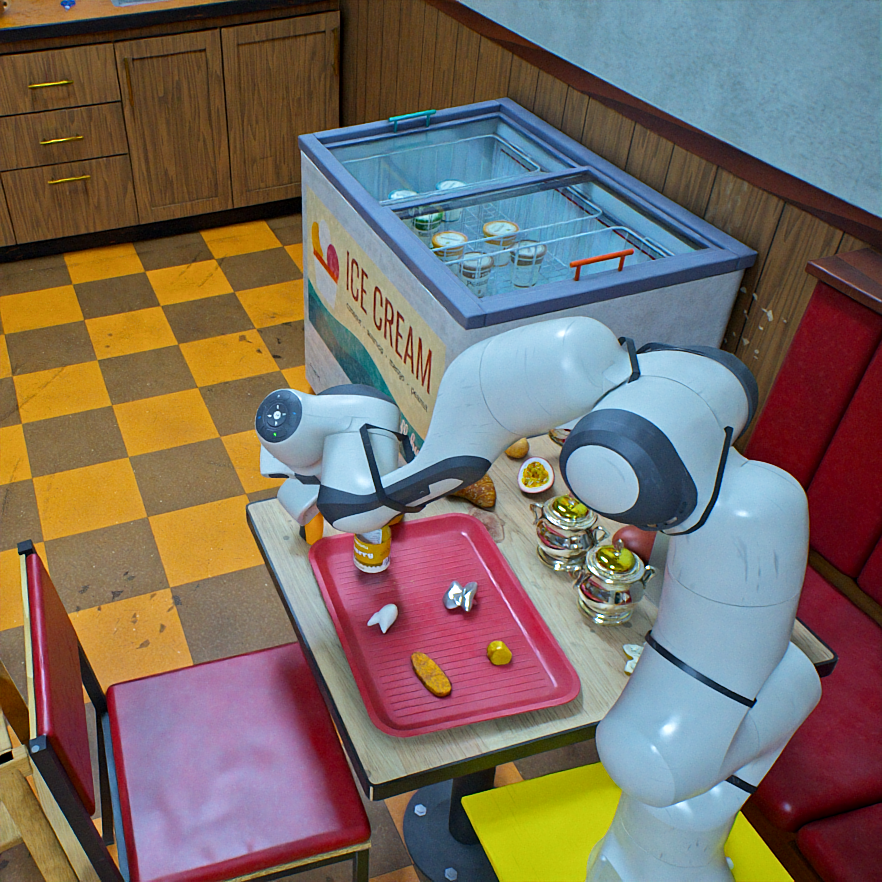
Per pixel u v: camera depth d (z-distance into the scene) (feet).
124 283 13.113
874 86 5.875
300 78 13.214
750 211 6.913
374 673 4.643
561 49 8.637
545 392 3.072
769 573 2.869
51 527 9.328
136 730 5.601
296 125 13.569
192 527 9.219
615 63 7.980
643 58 7.657
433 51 10.933
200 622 8.272
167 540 9.095
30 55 12.087
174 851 5.024
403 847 6.628
